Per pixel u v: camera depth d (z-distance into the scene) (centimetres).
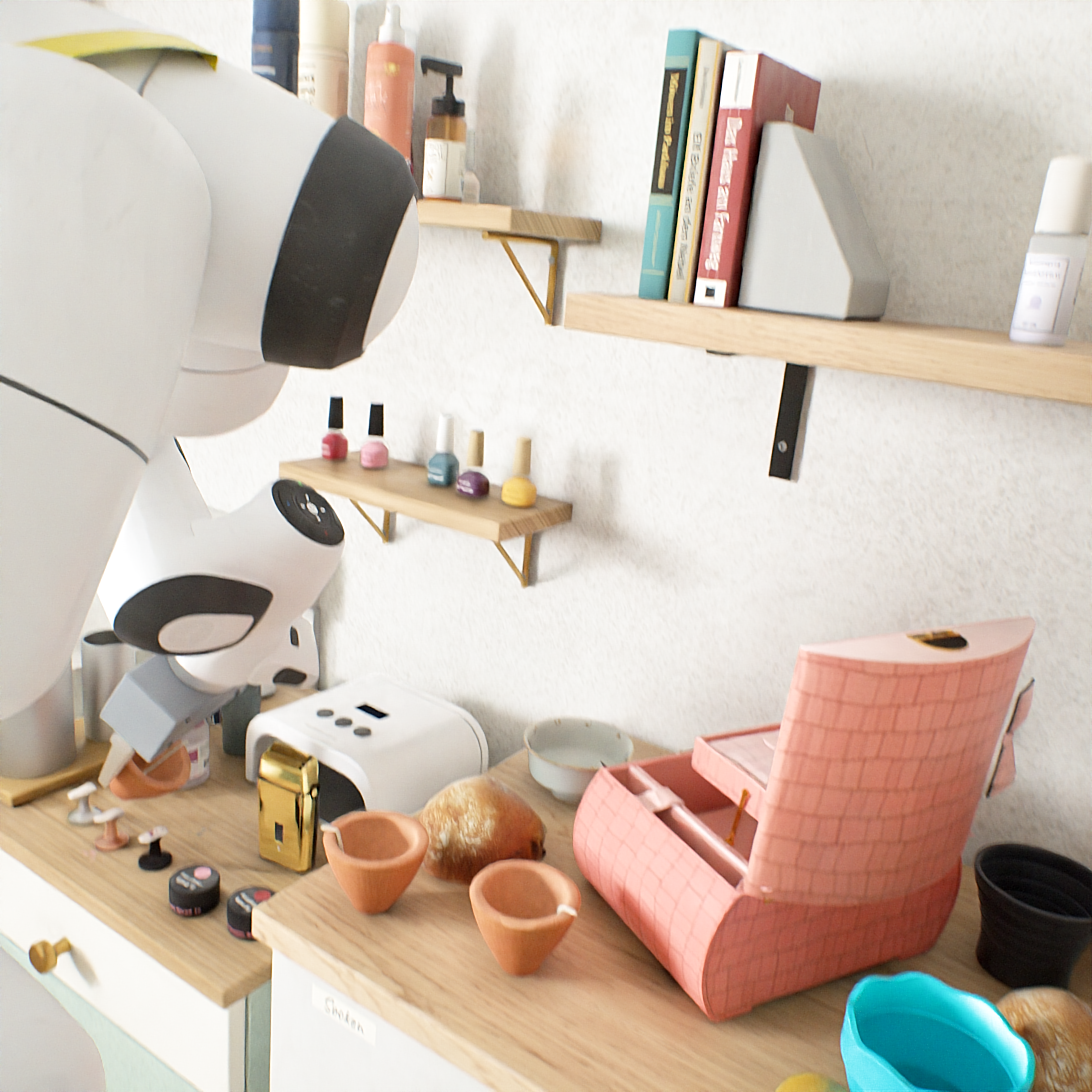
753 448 94.2
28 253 28.0
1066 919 68.6
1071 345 70.1
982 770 65.4
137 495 73.6
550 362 105.1
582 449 104.9
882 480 88.0
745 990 67.1
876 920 71.5
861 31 82.2
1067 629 81.9
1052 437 79.9
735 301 77.3
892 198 83.3
